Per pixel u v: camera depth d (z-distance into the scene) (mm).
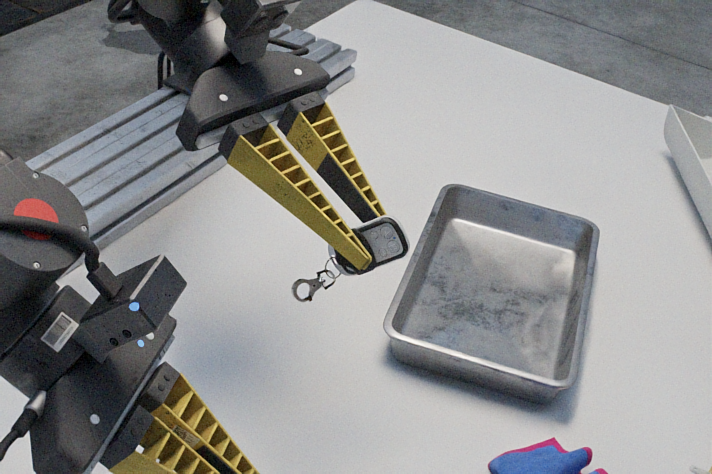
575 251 957
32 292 471
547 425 766
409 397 772
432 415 759
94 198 872
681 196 1084
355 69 1239
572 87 1279
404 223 970
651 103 1271
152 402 540
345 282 882
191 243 900
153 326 467
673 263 973
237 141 628
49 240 459
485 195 962
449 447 734
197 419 554
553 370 815
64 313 503
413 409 762
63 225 461
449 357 774
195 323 811
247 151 628
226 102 631
